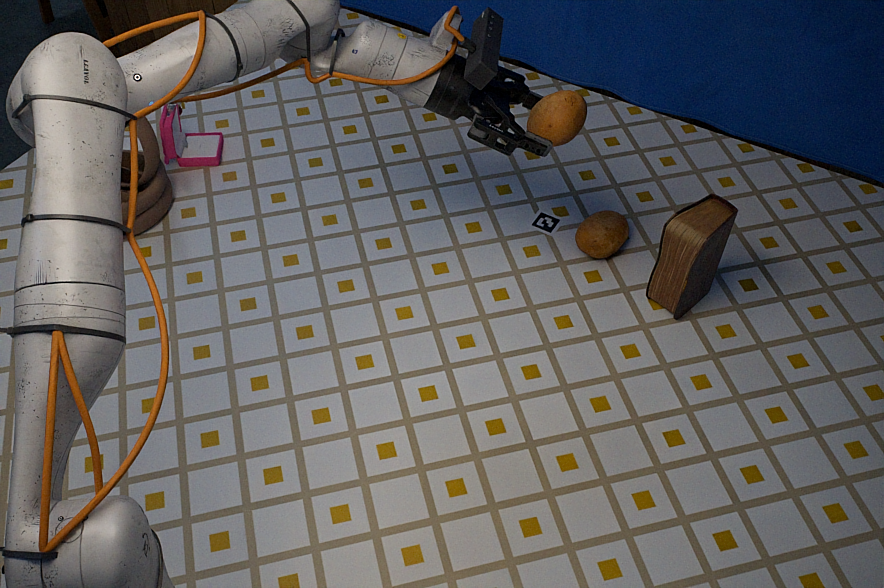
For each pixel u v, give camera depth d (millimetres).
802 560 1033
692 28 1456
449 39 1035
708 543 1047
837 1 1308
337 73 1030
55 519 702
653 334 1256
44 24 3261
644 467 1114
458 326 1266
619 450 1131
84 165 764
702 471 1110
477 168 1494
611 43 1566
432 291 1311
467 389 1194
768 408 1173
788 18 1362
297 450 1132
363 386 1197
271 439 1142
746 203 1435
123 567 694
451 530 1058
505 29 1665
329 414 1168
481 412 1169
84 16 3296
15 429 720
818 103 1432
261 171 1490
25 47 3162
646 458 1123
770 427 1153
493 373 1211
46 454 686
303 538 1052
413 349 1239
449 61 1035
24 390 719
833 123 1444
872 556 1036
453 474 1108
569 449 1132
